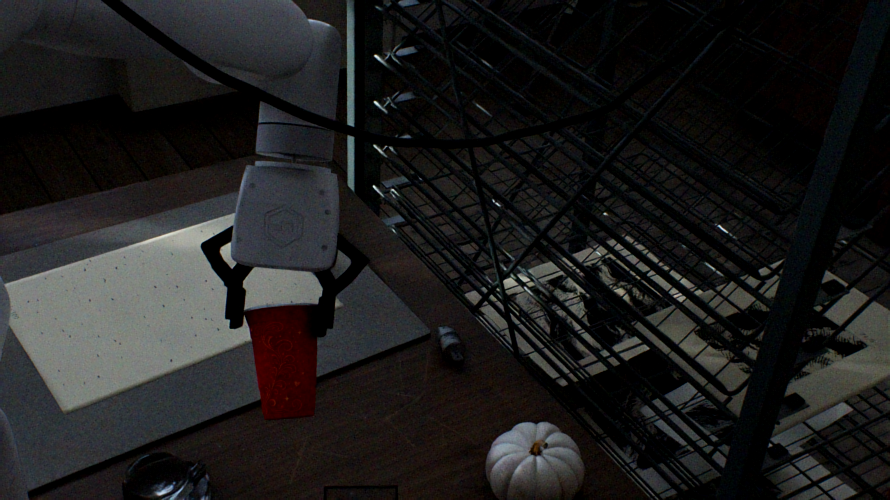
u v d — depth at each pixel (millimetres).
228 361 1365
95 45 897
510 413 1322
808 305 1063
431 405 1326
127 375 1336
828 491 1701
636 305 1911
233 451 1251
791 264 1043
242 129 3638
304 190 1042
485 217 1518
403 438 1279
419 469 1241
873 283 3105
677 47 4319
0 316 996
